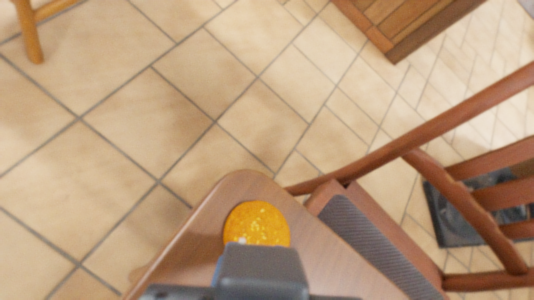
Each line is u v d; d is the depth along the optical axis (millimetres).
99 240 819
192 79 1106
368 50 1648
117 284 804
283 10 1449
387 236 665
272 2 1433
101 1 1048
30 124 835
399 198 1381
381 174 1380
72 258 781
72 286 761
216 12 1261
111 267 810
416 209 1406
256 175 238
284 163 1167
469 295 1376
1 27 883
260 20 1359
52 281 747
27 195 781
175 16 1164
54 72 906
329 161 1268
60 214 799
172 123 1018
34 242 756
